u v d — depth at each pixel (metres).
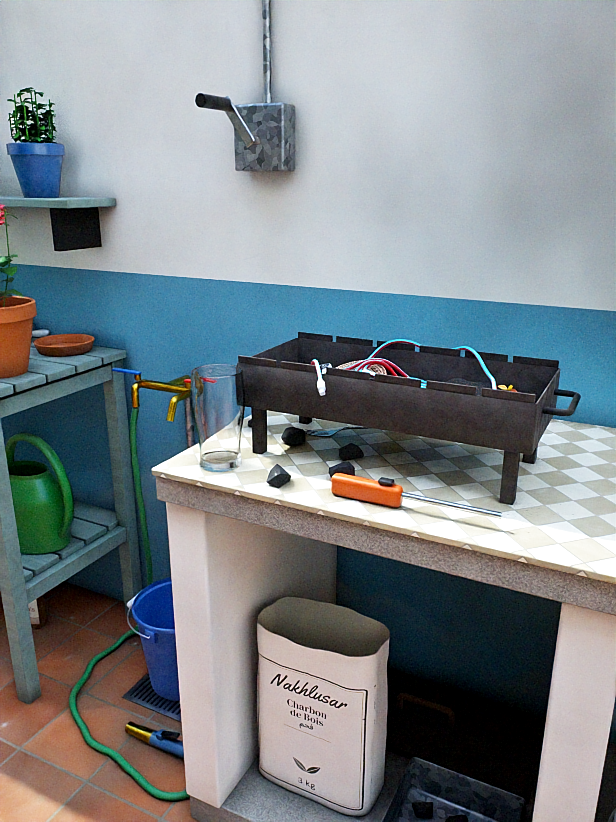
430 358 1.200
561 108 1.203
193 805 1.383
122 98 1.605
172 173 1.601
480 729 1.510
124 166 1.656
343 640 1.358
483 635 1.571
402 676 1.670
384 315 1.461
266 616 1.350
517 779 1.385
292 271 1.531
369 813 1.329
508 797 1.282
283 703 1.310
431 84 1.289
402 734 1.496
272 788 1.383
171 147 1.582
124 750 1.563
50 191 1.659
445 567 0.933
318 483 1.068
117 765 1.523
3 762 1.530
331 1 1.329
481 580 0.913
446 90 1.280
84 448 1.998
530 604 1.496
